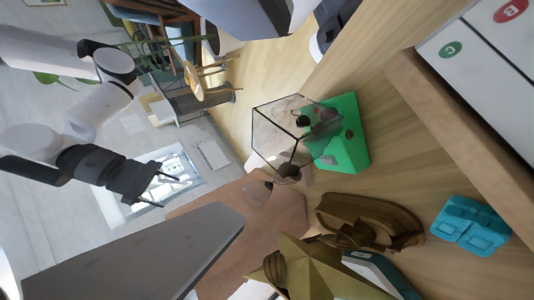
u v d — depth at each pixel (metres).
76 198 2.320
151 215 2.463
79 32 3.341
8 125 2.455
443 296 0.248
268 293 0.939
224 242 0.060
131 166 0.360
